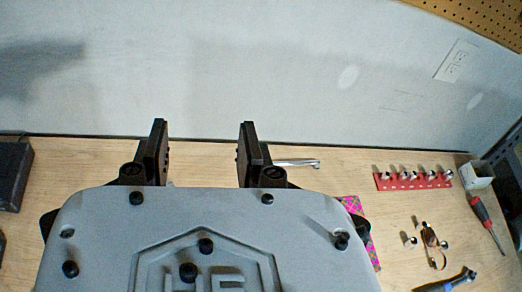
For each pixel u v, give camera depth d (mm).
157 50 496
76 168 556
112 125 629
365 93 648
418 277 580
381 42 537
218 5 446
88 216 80
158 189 95
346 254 85
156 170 135
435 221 679
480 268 620
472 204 721
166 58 514
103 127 630
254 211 94
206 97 606
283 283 73
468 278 575
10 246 416
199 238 81
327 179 683
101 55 479
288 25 493
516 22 464
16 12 356
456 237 663
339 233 94
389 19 495
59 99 538
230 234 84
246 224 89
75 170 553
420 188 723
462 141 865
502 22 467
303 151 715
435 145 861
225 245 81
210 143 671
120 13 422
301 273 77
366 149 765
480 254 646
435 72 611
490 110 747
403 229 647
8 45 400
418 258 609
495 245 673
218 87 589
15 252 414
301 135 744
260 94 618
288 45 528
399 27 510
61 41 433
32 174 516
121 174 120
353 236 92
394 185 709
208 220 87
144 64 516
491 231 684
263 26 489
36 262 421
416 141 829
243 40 508
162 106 608
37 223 464
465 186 765
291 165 676
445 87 654
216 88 590
